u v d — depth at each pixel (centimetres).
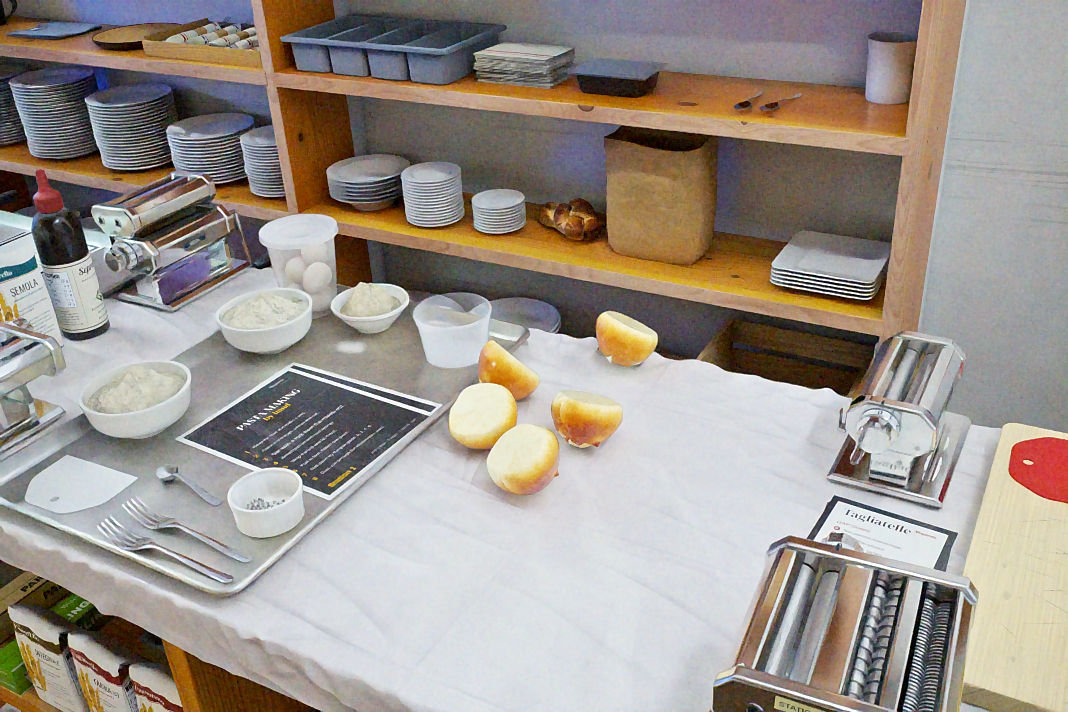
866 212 252.6
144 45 303.7
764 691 79.5
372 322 159.0
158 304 173.8
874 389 119.2
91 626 172.6
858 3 231.8
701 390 143.4
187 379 140.0
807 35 240.5
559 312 300.8
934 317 256.1
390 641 104.7
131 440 139.4
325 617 108.2
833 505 119.6
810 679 80.3
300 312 159.0
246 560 115.9
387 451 133.5
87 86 350.4
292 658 105.4
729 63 252.7
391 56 261.6
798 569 92.2
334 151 307.7
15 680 161.1
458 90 253.6
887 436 113.5
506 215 274.3
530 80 252.3
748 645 83.6
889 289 220.6
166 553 116.8
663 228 251.2
